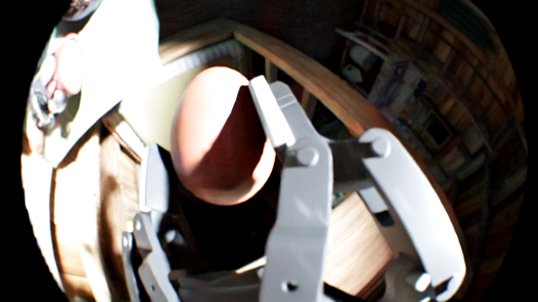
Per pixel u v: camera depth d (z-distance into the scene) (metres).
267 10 0.940
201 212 2.042
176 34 0.710
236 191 0.076
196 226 1.512
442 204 0.228
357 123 0.338
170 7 0.561
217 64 0.658
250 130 0.070
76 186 0.207
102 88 0.175
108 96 0.198
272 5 0.917
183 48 0.548
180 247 0.062
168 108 0.667
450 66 0.755
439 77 0.861
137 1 0.107
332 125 2.281
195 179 0.069
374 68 1.697
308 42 1.406
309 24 1.220
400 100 1.538
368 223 0.224
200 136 0.062
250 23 0.979
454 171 1.126
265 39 0.549
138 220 0.051
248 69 0.851
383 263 0.186
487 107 0.428
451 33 0.514
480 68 0.386
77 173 0.228
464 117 0.831
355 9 1.222
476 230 0.379
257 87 0.061
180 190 1.215
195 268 0.054
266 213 2.275
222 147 0.065
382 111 1.568
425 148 1.467
